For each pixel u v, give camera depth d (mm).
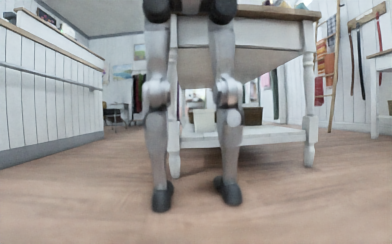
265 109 3972
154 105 432
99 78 1783
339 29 1621
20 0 2107
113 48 4161
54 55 1082
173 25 622
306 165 690
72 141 1291
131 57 4190
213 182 603
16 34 776
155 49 458
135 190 550
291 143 1231
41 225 326
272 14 620
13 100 776
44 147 986
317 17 614
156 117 436
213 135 681
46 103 1020
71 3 2671
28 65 868
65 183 576
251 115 1047
